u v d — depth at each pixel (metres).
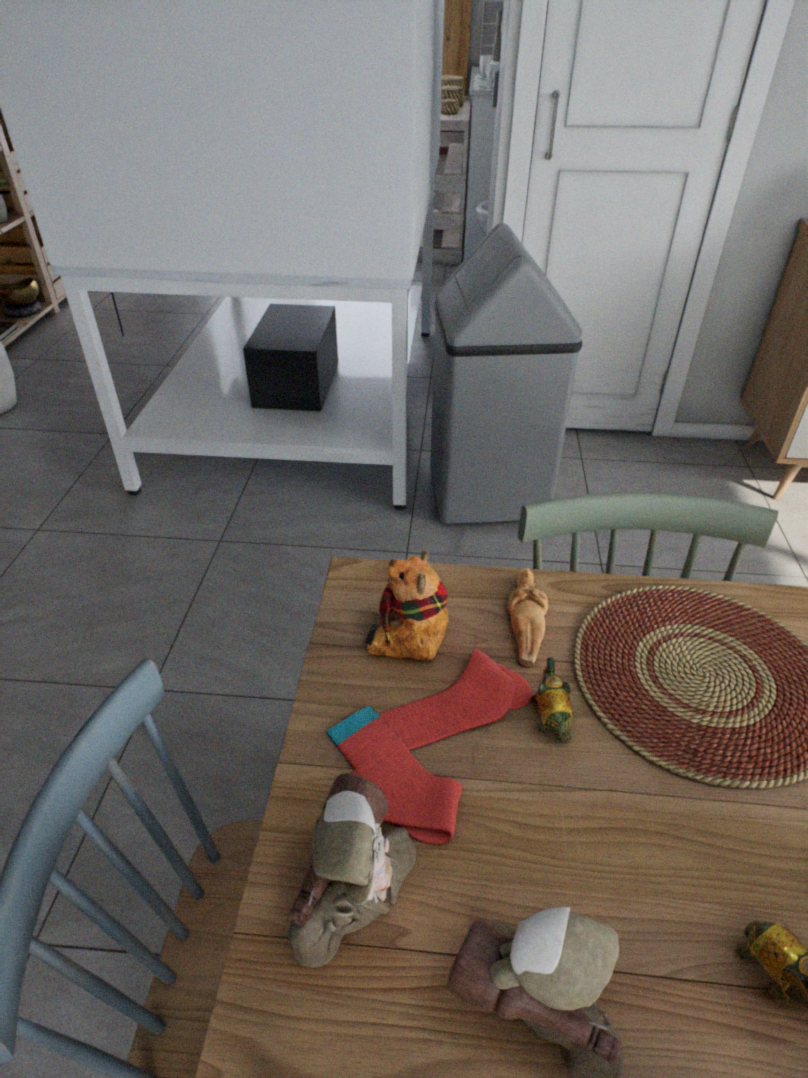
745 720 0.851
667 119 2.150
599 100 2.135
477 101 3.776
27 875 0.675
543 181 2.283
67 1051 0.694
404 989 0.635
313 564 2.207
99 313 3.720
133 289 2.017
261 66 1.643
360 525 2.358
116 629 1.995
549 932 0.540
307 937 0.626
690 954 0.658
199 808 1.580
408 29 1.577
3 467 2.616
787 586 1.036
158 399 2.533
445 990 0.634
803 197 2.246
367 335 2.961
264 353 2.352
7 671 1.879
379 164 1.747
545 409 2.098
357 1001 0.628
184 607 2.062
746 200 2.264
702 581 1.044
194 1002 0.894
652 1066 0.594
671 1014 0.622
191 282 1.989
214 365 2.742
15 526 2.349
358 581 1.042
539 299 1.888
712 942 0.666
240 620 2.022
